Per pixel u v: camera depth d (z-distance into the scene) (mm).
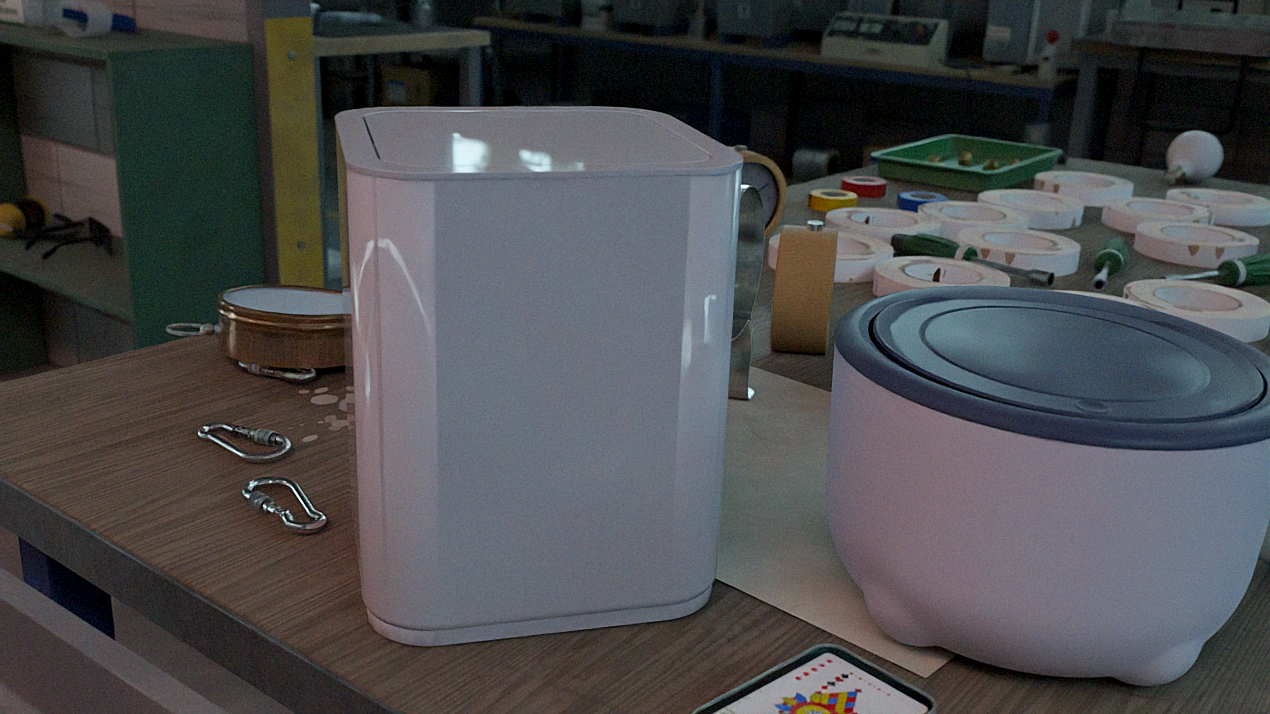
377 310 563
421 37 2685
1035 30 4488
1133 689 609
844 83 5443
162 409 898
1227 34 3713
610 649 624
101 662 528
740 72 5762
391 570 606
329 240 3304
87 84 2806
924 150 1987
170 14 2541
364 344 575
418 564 601
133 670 522
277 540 718
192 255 2388
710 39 5247
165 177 2305
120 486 776
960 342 637
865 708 536
